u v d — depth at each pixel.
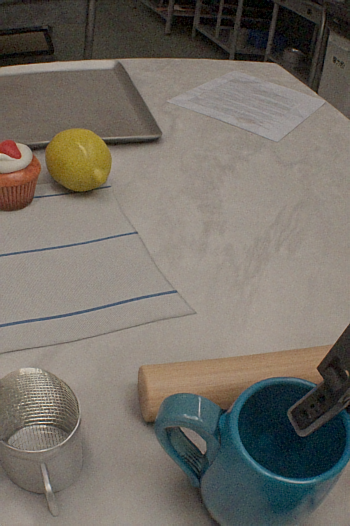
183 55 3.803
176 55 3.782
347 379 0.258
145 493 0.353
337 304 0.535
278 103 0.954
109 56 3.608
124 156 0.718
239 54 4.033
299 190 0.706
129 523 0.332
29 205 0.603
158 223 0.606
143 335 0.473
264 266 0.569
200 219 0.622
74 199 0.622
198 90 0.948
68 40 3.895
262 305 0.521
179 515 0.342
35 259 0.532
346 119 0.952
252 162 0.749
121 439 0.387
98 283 0.516
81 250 0.552
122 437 0.389
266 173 0.730
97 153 0.594
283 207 0.666
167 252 0.567
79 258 0.541
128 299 0.504
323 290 0.550
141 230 0.592
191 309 0.504
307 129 0.877
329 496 0.361
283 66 3.341
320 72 3.224
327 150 0.822
